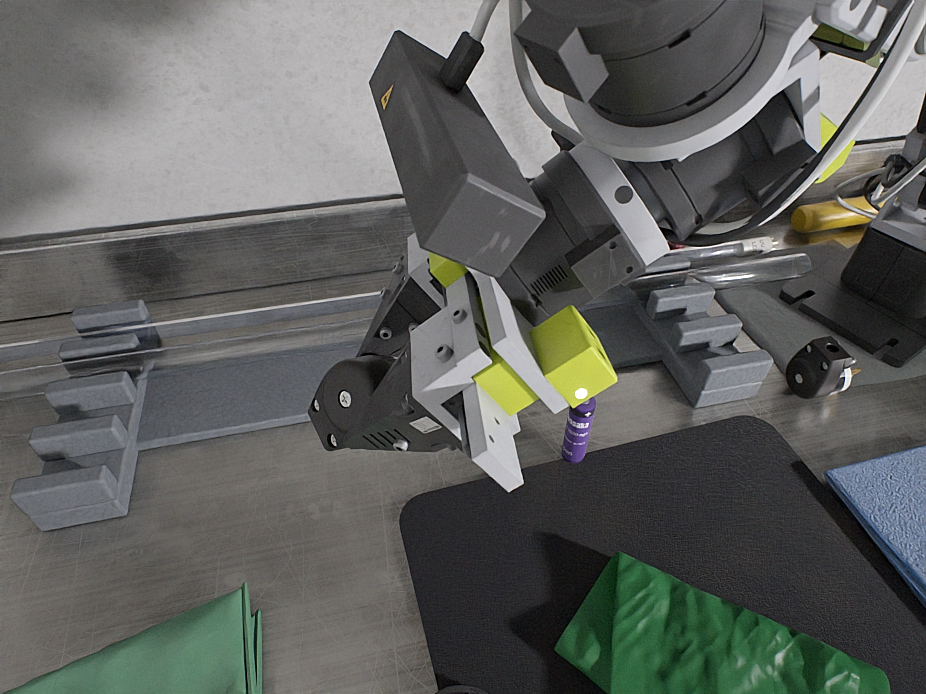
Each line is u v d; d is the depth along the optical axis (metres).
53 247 0.554
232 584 0.407
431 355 0.224
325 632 0.385
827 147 0.200
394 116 0.215
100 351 0.504
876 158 0.706
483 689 0.358
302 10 0.503
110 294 0.601
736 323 0.526
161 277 0.600
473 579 0.407
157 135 0.546
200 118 0.544
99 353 0.505
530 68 0.581
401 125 0.206
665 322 0.565
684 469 0.470
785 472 0.468
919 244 0.554
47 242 0.556
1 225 0.570
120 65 0.501
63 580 0.409
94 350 0.502
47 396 0.466
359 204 0.605
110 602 0.398
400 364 0.253
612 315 0.590
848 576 0.409
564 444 0.468
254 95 0.541
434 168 0.174
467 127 0.191
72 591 0.403
